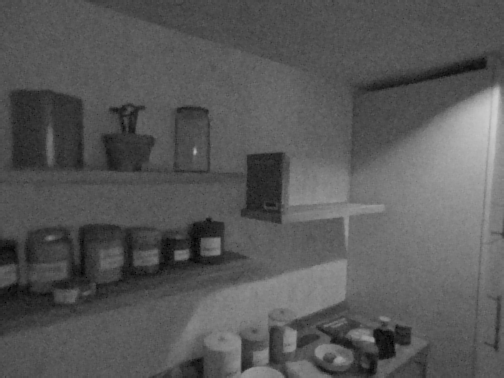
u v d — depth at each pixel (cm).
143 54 94.8
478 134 120.5
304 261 146.7
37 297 72.0
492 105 117.0
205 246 99.7
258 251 128.7
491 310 128.9
